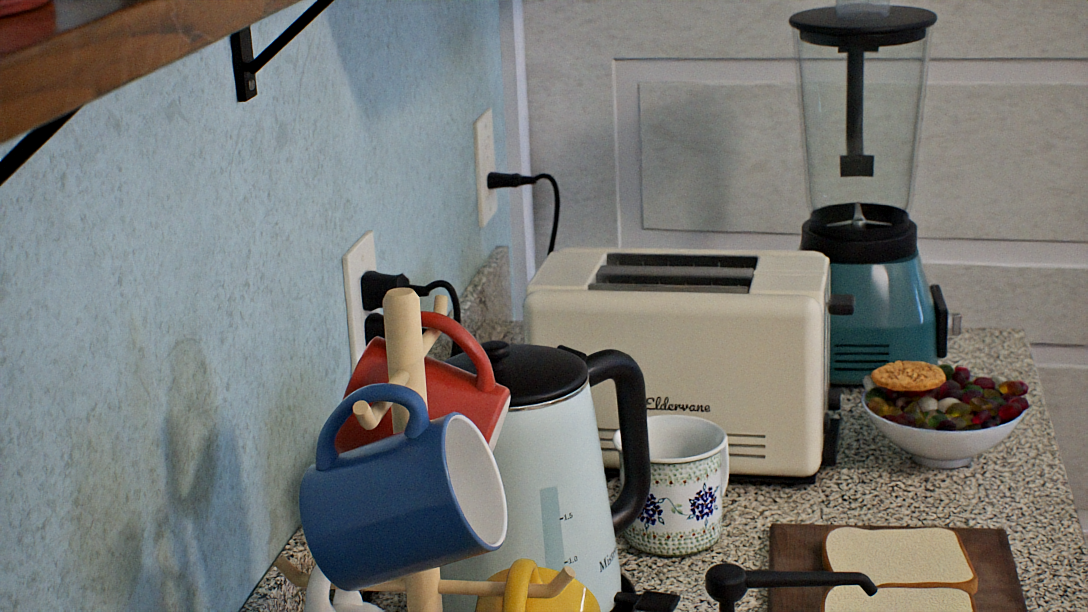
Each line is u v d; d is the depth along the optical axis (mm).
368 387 924
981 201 2017
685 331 1486
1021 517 1450
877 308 1718
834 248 1725
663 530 1394
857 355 1729
